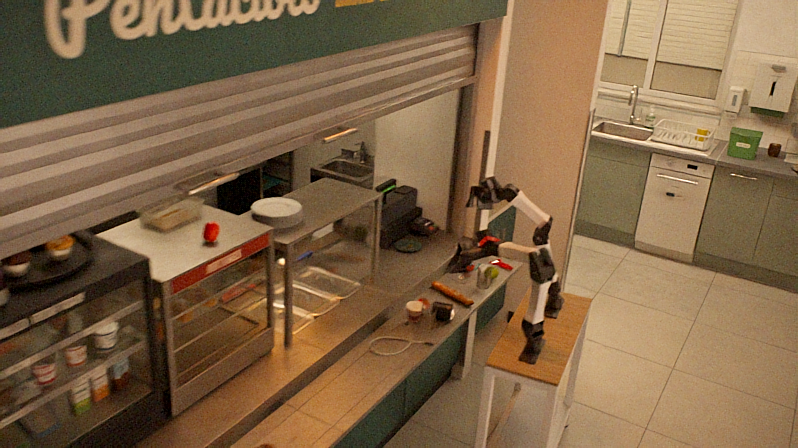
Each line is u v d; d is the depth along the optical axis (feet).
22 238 5.152
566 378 13.664
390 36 8.119
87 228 11.787
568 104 13.215
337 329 9.461
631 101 18.779
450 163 12.094
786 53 17.435
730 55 18.461
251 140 7.109
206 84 6.493
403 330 9.855
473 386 13.271
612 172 18.672
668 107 19.268
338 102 8.218
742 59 17.944
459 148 11.886
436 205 12.510
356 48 7.603
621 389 13.438
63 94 4.801
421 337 9.719
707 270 18.271
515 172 14.216
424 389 12.227
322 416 8.114
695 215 17.860
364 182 14.940
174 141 6.233
